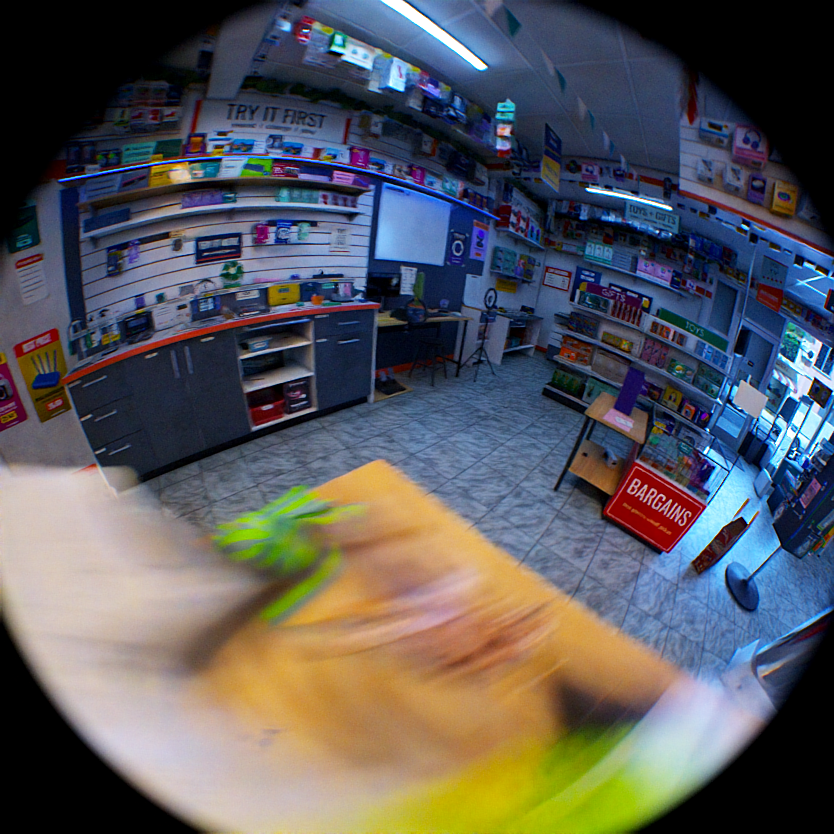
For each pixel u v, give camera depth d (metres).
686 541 1.337
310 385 2.101
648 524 1.293
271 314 1.531
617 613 0.986
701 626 0.761
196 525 1.185
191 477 1.464
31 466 0.654
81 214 0.456
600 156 1.450
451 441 2.169
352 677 0.204
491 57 0.589
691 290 2.626
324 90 0.992
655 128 0.660
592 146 1.333
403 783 0.107
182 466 1.524
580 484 1.856
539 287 4.798
